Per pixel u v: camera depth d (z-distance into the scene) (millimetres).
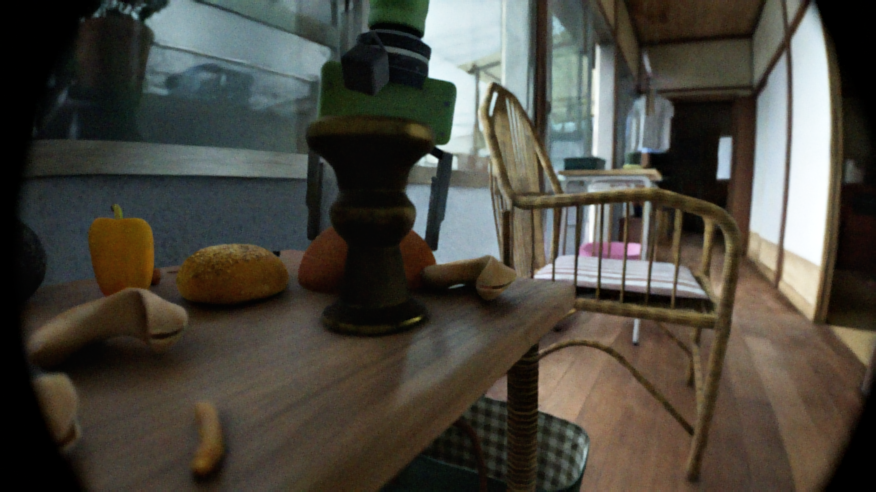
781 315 1875
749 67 3710
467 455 762
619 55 3044
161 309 156
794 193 2220
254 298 248
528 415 313
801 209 2060
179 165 474
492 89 1024
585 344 858
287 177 621
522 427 315
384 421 122
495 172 921
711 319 710
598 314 1953
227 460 99
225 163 529
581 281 901
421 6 296
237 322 214
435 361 167
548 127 1614
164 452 99
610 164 2958
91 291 270
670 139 3776
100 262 213
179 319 163
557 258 1278
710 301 829
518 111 1185
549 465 671
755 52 3512
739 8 3124
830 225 1638
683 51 4033
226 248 254
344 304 210
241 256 250
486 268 252
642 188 733
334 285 277
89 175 390
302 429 116
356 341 189
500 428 721
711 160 6733
